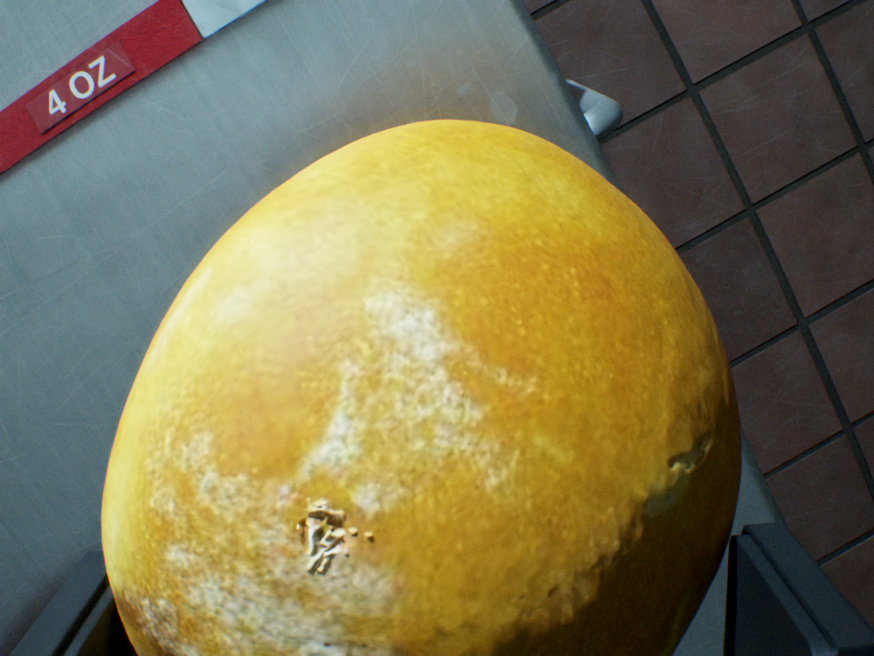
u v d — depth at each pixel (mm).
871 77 1163
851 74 1161
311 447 112
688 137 1178
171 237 284
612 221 134
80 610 124
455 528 113
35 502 305
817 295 1233
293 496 111
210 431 114
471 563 114
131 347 292
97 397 296
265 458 112
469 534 113
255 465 112
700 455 133
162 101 274
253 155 279
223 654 116
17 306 288
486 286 118
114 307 289
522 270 120
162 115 275
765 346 1251
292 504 111
